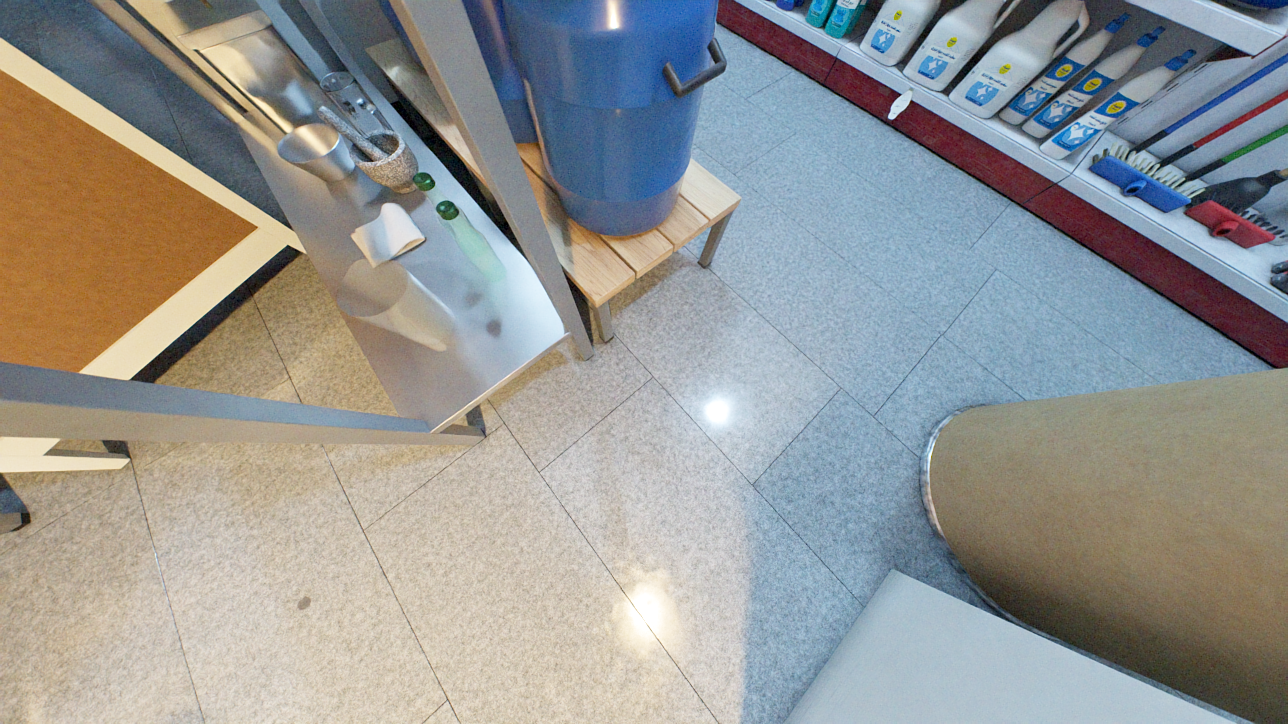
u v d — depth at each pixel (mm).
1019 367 825
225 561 610
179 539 621
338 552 624
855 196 1043
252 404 274
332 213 675
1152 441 413
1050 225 1023
